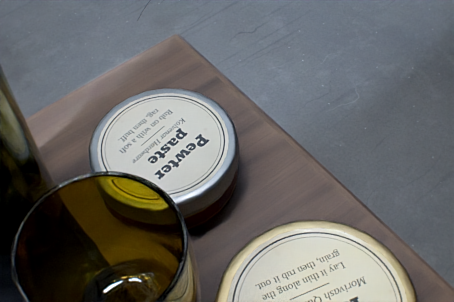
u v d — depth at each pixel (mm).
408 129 1323
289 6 1572
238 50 1486
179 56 446
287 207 368
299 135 1328
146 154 355
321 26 1523
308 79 1421
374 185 1244
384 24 1519
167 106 375
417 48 1465
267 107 1378
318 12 1554
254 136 400
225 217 366
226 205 371
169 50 450
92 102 424
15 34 1567
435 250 1151
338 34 1504
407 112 1351
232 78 1434
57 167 393
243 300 296
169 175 346
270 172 383
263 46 1490
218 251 353
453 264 1131
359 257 306
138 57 447
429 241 1163
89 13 1596
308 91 1399
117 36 1538
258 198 372
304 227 318
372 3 1567
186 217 349
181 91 382
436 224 1184
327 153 1297
